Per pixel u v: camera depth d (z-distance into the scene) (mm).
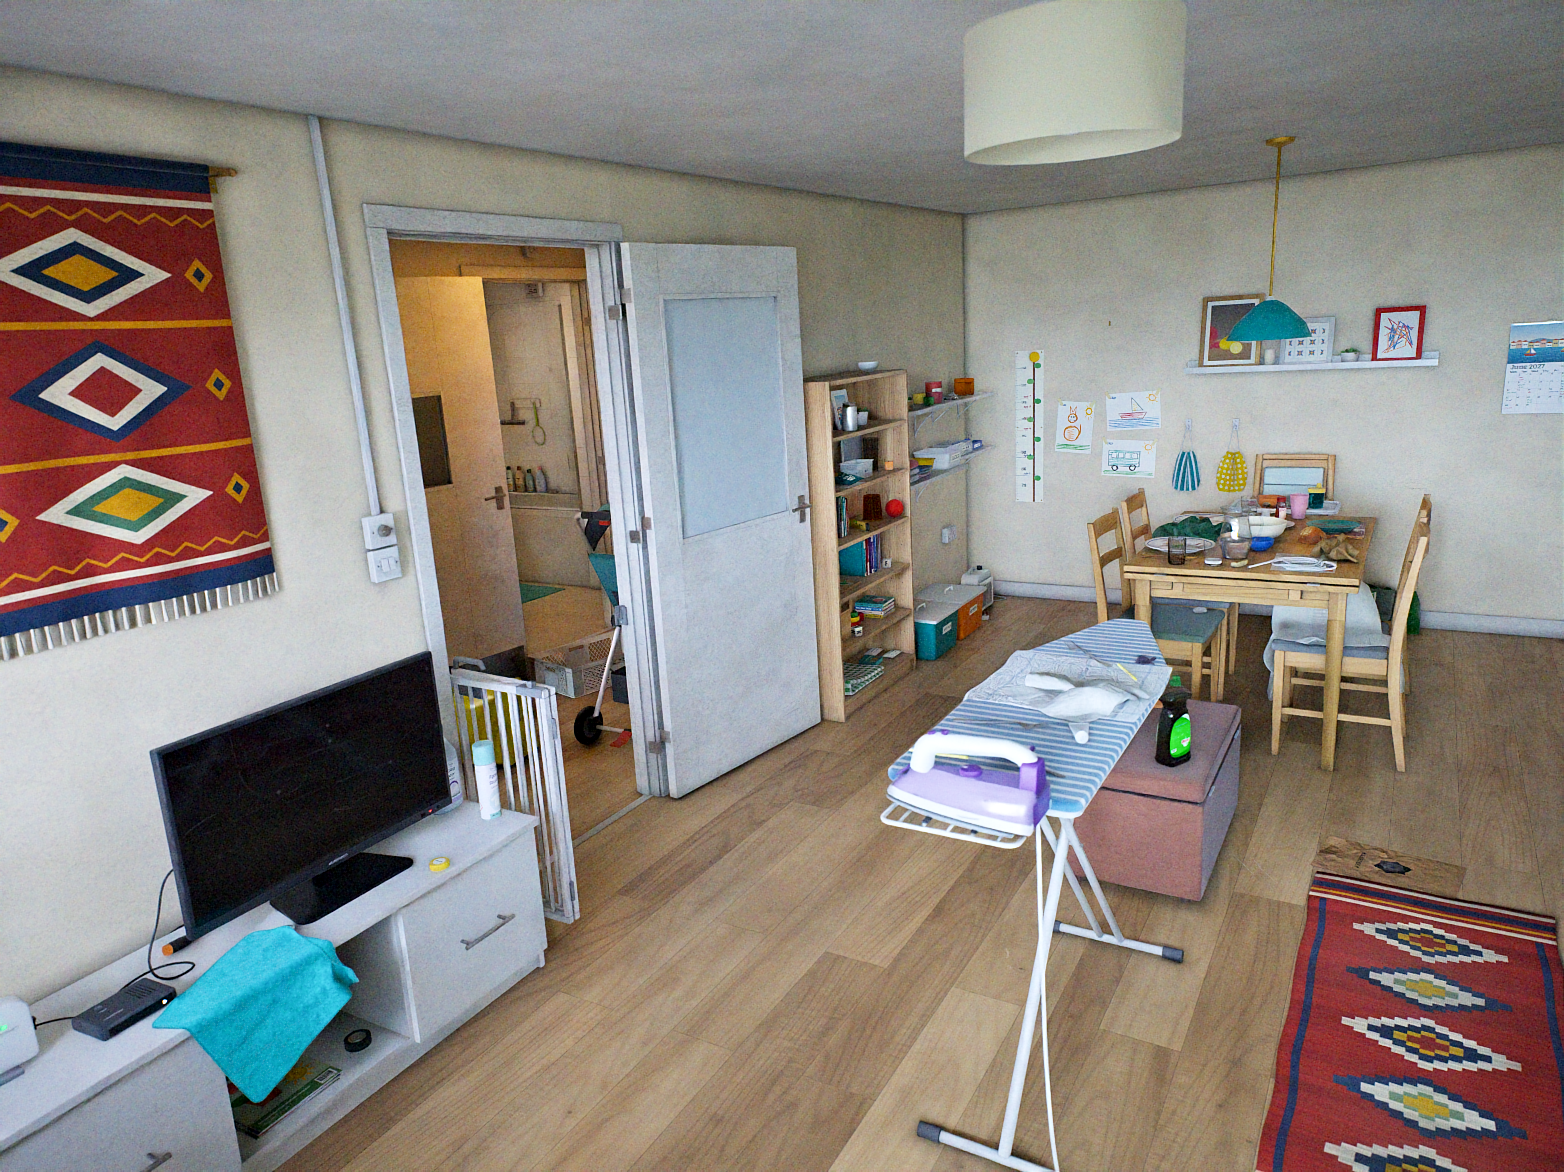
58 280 2206
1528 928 3009
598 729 4695
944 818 1880
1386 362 5365
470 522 5228
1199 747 3332
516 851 2931
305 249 2692
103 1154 2051
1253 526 4400
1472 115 3922
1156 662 2603
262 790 2459
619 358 3753
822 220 4919
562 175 3450
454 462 5124
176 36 1977
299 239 2677
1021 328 6343
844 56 2372
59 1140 1983
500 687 3111
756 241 4456
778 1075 2585
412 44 2092
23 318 2160
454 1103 2564
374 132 2842
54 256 2197
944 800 1881
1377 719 4010
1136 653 2677
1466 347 5291
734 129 3165
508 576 5438
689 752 4128
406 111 2685
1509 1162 2231
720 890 3437
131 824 2429
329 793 2611
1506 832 3538
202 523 2496
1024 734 2210
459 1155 2403
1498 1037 2589
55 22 1874
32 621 2214
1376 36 2555
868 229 5322
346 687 2630
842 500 4833
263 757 2454
